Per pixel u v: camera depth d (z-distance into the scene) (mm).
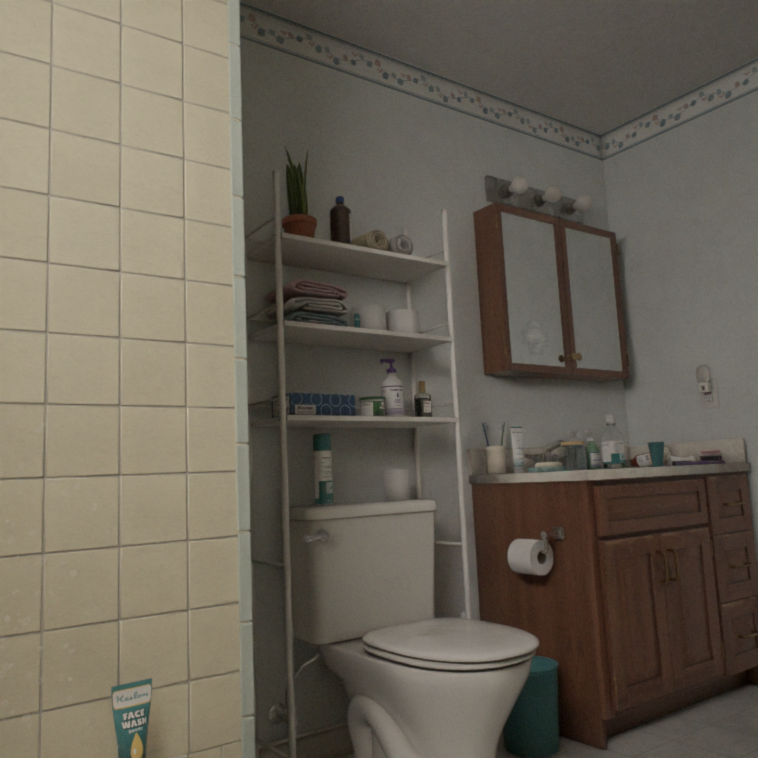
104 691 1095
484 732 1756
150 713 1129
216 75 1355
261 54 2441
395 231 2673
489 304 2822
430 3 2481
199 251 1285
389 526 2201
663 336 3185
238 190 1345
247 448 1283
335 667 2044
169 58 1304
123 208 1219
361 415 2309
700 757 2108
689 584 2495
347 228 2275
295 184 2258
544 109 3243
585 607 2269
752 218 2887
